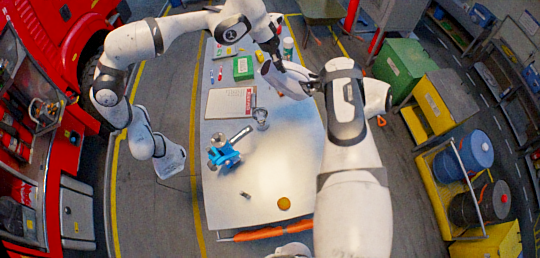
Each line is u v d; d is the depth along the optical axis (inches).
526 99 73.15
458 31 130.18
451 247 43.71
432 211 56.47
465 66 113.13
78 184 32.69
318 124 41.39
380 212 7.05
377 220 6.69
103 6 56.39
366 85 18.35
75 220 23.09
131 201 47.58
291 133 39.66
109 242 32.70
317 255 6.52
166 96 77.12
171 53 93.62
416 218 55.31
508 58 74.00
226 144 26.35
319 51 101.40
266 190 32.49
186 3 128.40
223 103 42.02
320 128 40.87
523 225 41.13
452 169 50.97
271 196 31.93
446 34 136.75
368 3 81.90
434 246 47.57
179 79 83.43
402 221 54.98
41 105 18.69
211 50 50.26
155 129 67.09
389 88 17.23
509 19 75.77
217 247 46.07
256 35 21.44
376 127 77.58
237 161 34.33
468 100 53.58
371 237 6.05
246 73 45.16
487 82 96.05
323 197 8.61
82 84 50.53
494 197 33.11
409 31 81.52
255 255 46.46
